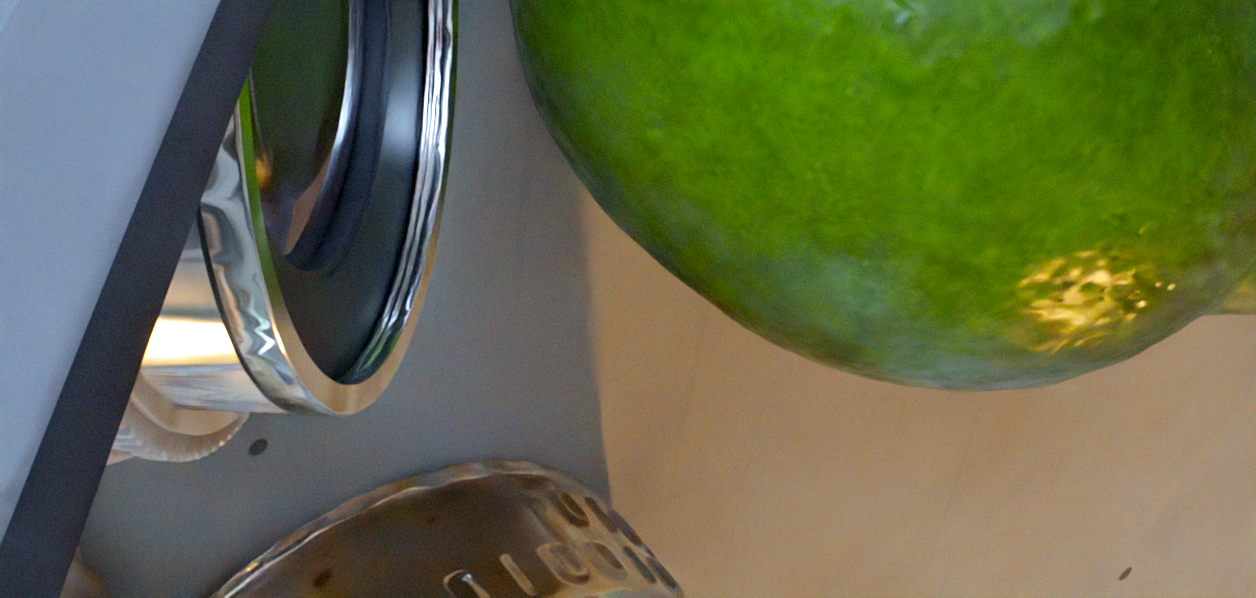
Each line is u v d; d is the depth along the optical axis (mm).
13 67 54
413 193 141
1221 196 144
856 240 144
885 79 138
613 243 211
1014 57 137
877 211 142
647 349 226
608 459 234
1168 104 139
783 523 267
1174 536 351
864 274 146
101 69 58
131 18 60
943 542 299
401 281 136
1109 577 345
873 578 292
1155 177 141
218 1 64
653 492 244
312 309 122
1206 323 306
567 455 229
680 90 143
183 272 107
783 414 251
